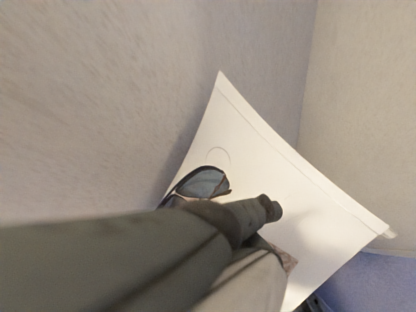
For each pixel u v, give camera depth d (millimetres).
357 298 860
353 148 335
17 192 149
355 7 226
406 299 813
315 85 305
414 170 295
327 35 256
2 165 138
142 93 150
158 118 164
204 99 184
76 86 132
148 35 140
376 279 826
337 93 286
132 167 174
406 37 213
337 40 251
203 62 169
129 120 153
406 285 803
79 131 142
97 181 166
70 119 138
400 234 469
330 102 303
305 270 178
